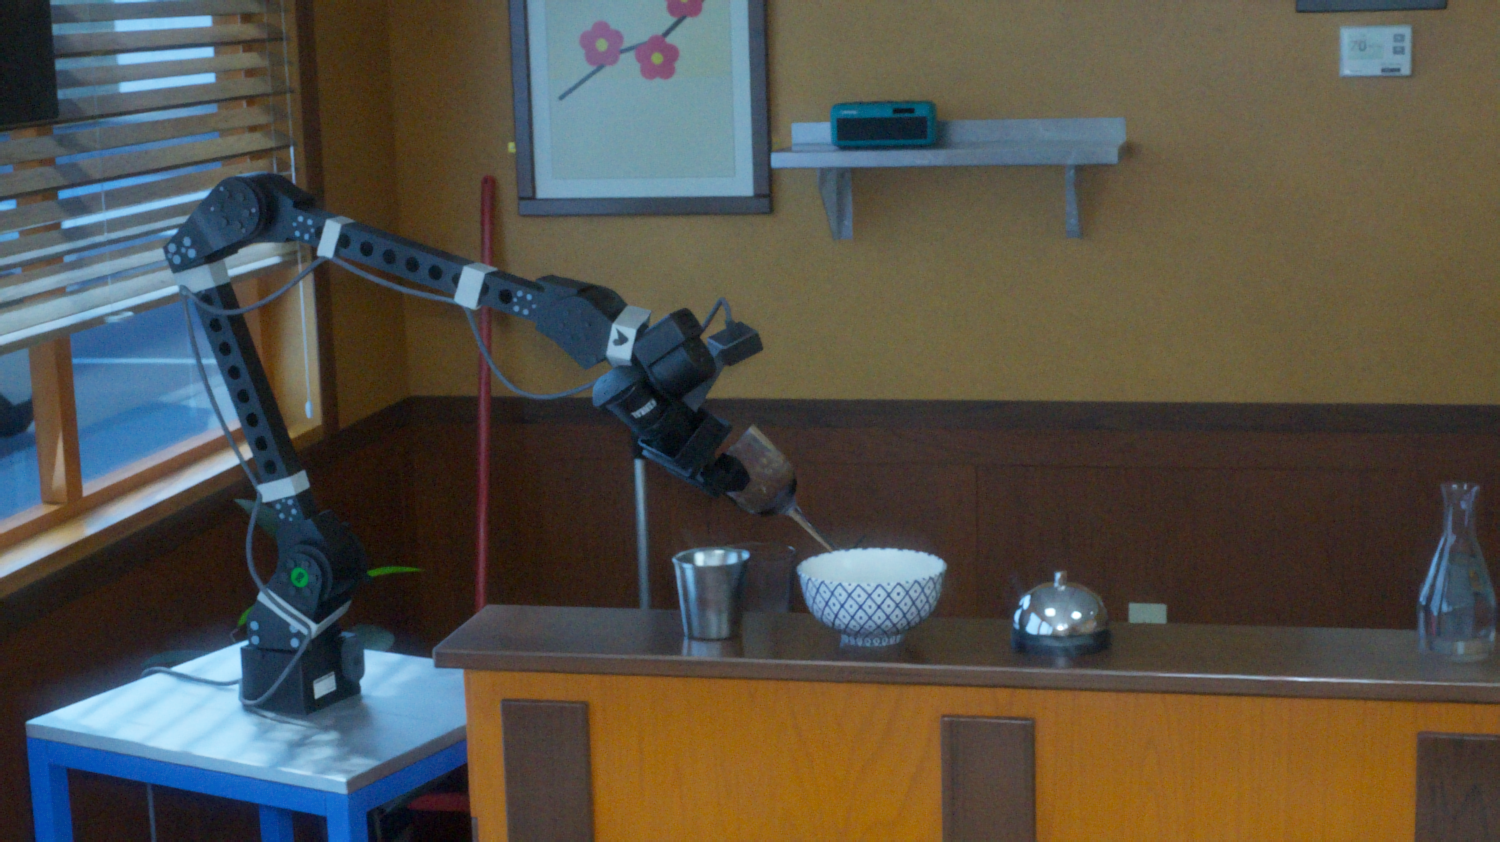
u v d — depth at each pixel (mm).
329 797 2357
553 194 4594
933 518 4563
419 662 2744
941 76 4403
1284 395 4378
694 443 2412
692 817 2092
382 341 4599
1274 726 1966
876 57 4422
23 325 3296
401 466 4701
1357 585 4414
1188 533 4464
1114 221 4385
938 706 2025
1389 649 1960
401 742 2454
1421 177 4255
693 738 2078
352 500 4459
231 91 3963
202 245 2502
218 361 2549
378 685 2658
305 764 2393
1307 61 4259
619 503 4693
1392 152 4257
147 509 3648
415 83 4622
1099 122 4354
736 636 2059
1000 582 4558
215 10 3894
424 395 4736
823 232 4505
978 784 2020
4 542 3401
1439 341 4301
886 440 4552
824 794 2062
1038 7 4343
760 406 4590
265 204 2479
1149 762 1995
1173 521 4466
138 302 3630
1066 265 4419
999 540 4544
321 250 2477
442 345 4710
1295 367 4365
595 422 4667
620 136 4544
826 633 2060
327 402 4326
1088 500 4493
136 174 3614
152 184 3733
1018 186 4411
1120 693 1989
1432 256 4276
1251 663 1933
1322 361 4352
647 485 4674
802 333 4550
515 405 4696
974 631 2052
